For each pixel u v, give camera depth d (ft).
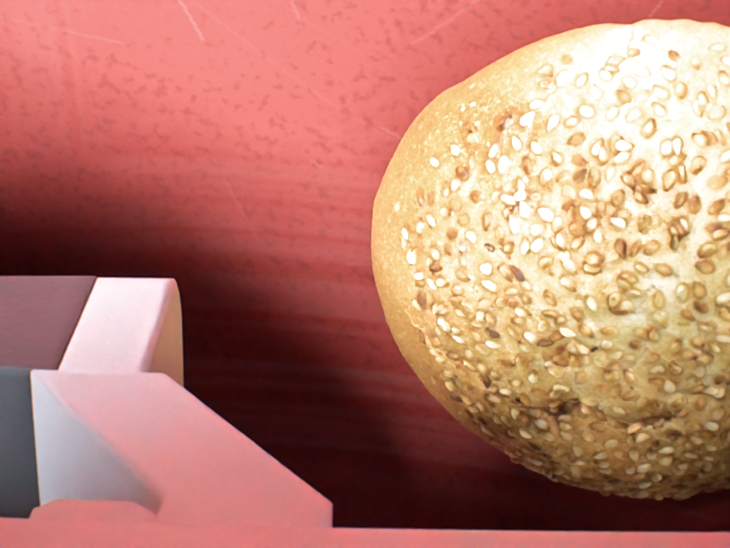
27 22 0.821
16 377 0.320
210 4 0.790
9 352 0.326
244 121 0.830
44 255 0.920
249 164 0.847
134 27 0.808
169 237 0.891
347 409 0.944
